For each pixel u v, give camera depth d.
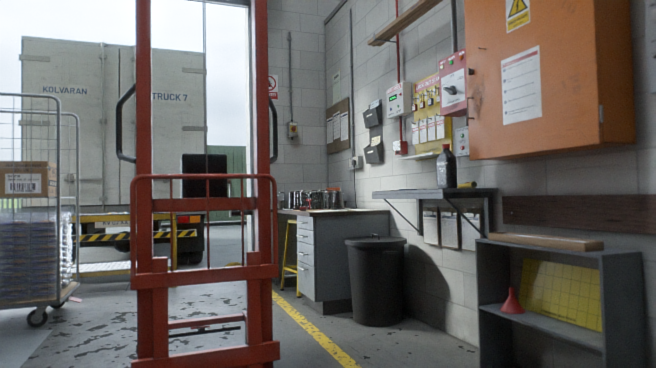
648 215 1.483
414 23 2.933
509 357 2.103
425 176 2.822
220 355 1.787
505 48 1.888
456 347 2.369
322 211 3.164
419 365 2.131
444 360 2.188
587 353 1.736
